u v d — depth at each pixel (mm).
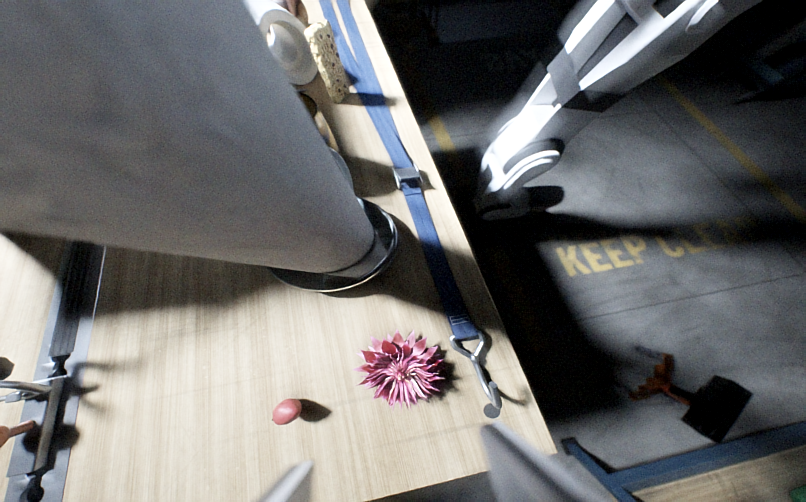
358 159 263
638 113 1392
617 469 779
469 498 747
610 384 844
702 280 1022
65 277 208
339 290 196
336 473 163
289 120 55
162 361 187
